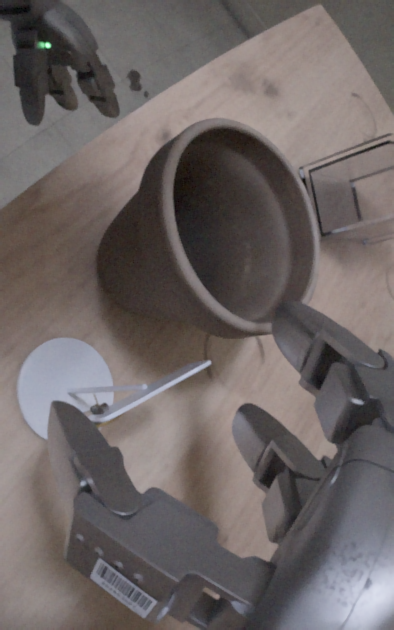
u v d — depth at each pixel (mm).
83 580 278
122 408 211
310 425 428
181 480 336
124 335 324
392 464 134
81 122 1352
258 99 448
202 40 1725
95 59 469
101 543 130
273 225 313
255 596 121
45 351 284
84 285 311
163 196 229
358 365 187
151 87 1533
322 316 215
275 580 117
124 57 1480
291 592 109
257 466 235
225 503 357
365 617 101
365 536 115
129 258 273
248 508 370
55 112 1302
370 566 109
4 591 246
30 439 274
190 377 353
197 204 326
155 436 328
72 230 310
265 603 111
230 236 329
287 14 1763
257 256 318
